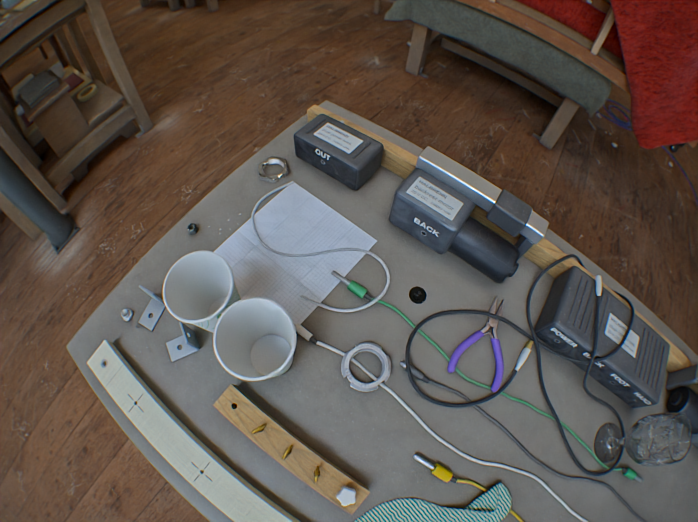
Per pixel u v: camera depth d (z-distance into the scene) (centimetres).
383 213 49.5
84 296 96.5
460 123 144.1
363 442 35.1
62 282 98.1
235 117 138.9
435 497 32.1
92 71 124.0
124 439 77.1
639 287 109.5
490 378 39.0
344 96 148.1
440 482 33.0
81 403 79.8
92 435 75.7
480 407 37.3
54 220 96.6
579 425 35.8
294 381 38.0
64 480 66.4
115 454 74.4
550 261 44.2
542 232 38.2
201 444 32.8
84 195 116.8
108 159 126.5
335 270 44.8
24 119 116.4
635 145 157.1
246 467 32.9
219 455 33.2
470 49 155.4
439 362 39.9
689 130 75.1
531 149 140.8
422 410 37.1
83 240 106.8
